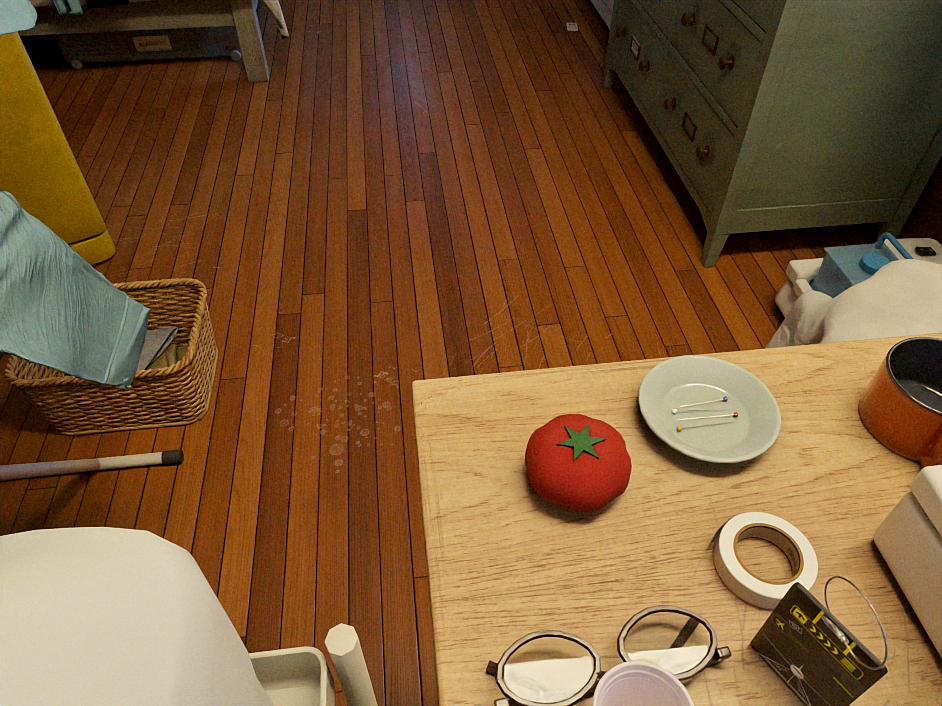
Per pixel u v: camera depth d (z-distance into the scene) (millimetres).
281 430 1480
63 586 192
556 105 2484
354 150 2271
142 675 194
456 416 539
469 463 509
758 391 536
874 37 1457
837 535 469
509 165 2208
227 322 1710
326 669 380
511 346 1653
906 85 1547
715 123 1718
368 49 2813
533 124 2390
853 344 593
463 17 3044
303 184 2133
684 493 491
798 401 550
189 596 224
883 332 993
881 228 1868
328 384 1570
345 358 1625
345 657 373
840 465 508
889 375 500
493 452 516
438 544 464
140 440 1462
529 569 452
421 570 1260
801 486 495
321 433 1475
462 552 460
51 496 1368
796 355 585
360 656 389
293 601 1220
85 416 1428
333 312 1735
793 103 1545
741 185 1677
